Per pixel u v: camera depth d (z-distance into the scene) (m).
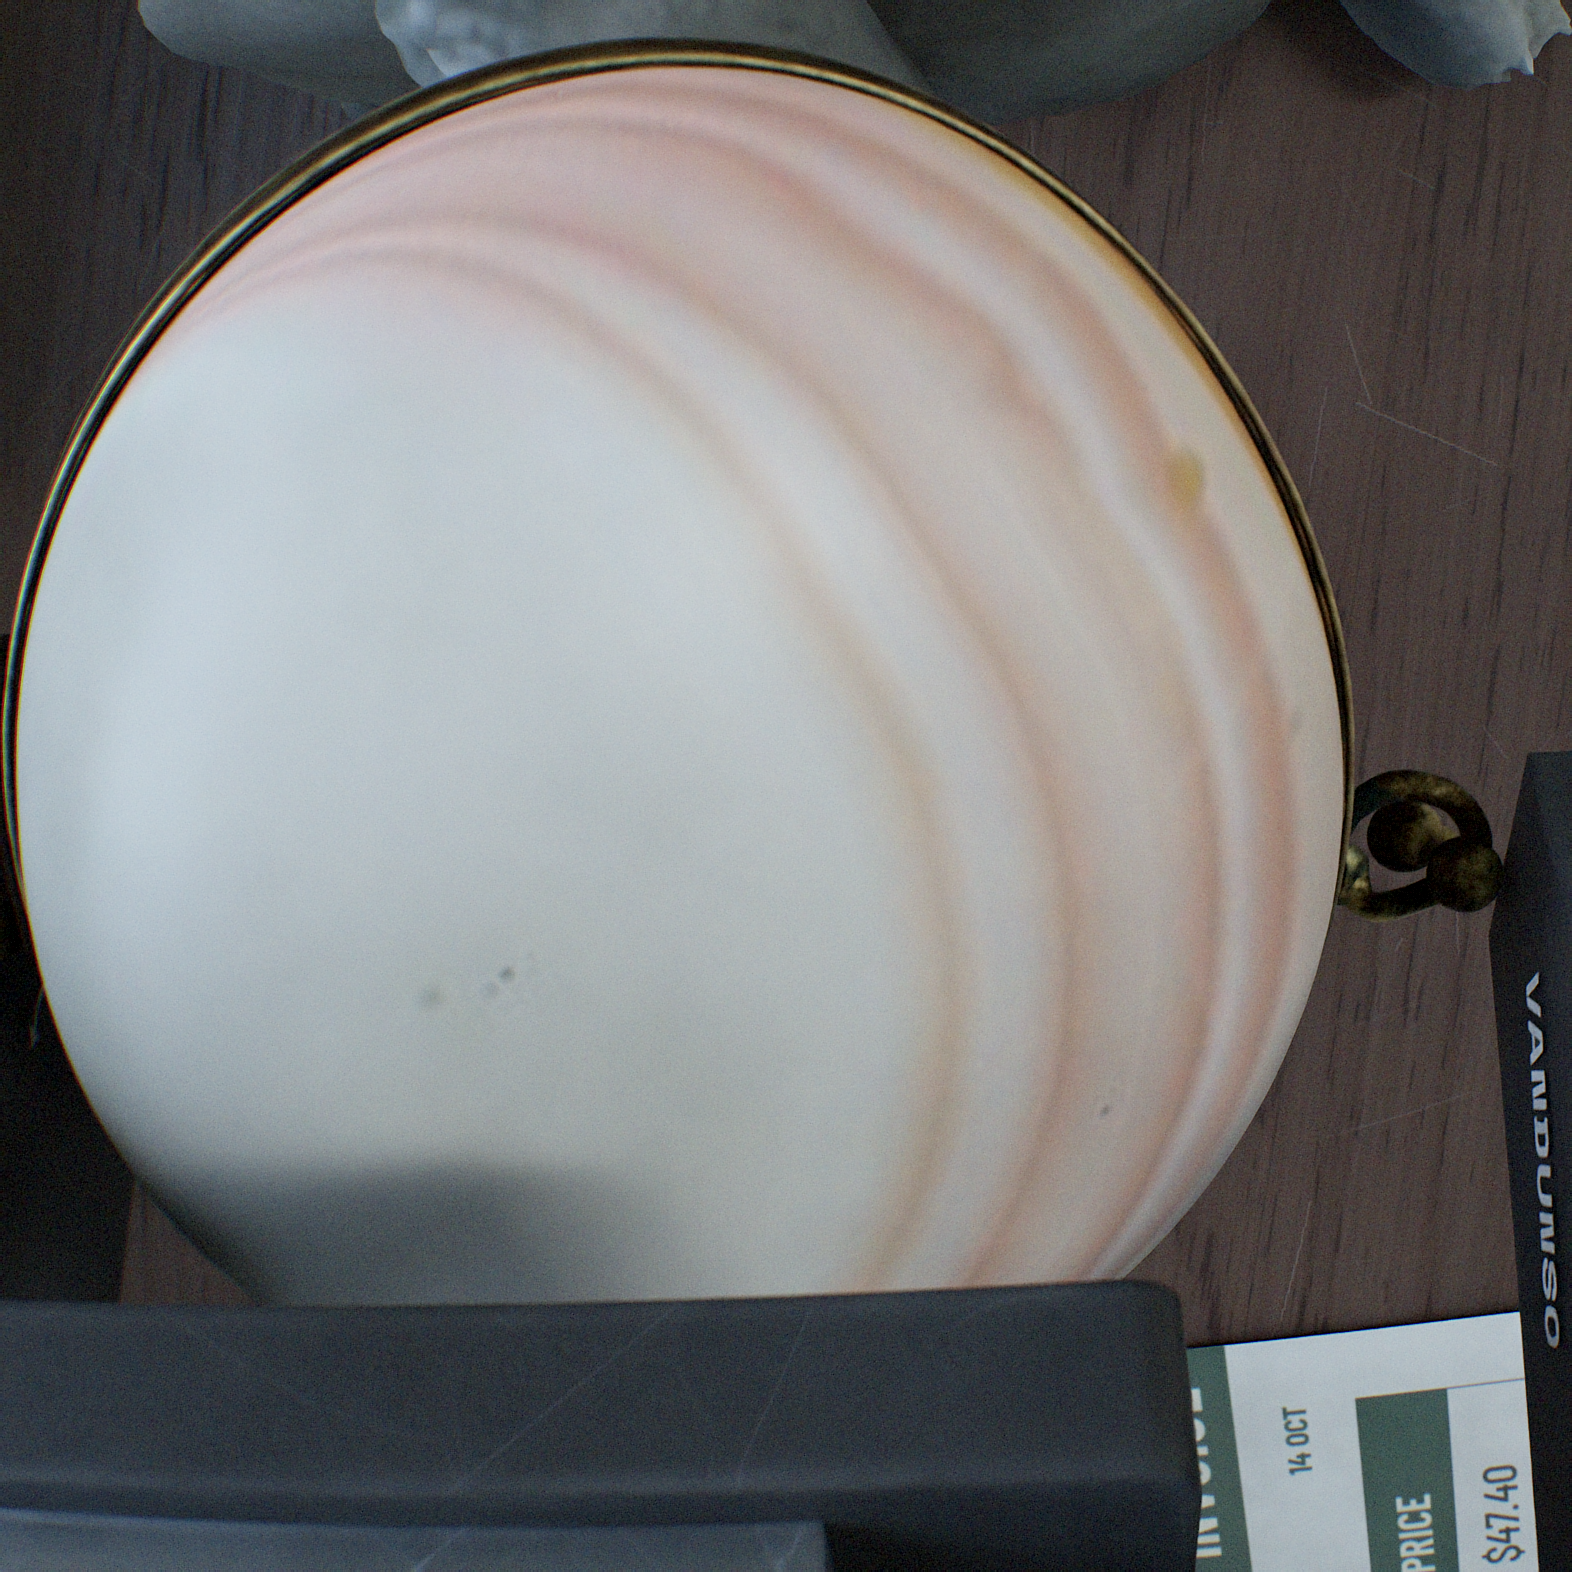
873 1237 0.110
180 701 0.088
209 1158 0.094
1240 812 0.113
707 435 0.092
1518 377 0.392
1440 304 0.387
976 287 0.099
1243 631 0.111
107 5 0.356
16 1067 0.108
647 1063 0.098
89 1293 0.115
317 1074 0.092
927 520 0.097
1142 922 0.110
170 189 0.368
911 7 0.264
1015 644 0.101
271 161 0.368
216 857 0.088
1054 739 0.103
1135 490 0.105
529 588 0.090
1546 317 0.389
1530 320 0.389
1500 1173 0.439
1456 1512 0.461
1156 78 0.318
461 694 0.089
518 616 0.090
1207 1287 0.444
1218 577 0.109
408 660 0.089
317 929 0.090
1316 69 0.374
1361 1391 0.450
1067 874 0.106
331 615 0.088
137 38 0.359
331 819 0.089
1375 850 0.135
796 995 0.100
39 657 0.093
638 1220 0.102
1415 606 0.404
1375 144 0.378
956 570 0.098
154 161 0.366
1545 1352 0.131
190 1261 0.434
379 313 0.089
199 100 0.364
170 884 0.089
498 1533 0.072
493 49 0.179
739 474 0.093
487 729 0.090
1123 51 0.298
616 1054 0.097
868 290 0.096
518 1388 0.072
